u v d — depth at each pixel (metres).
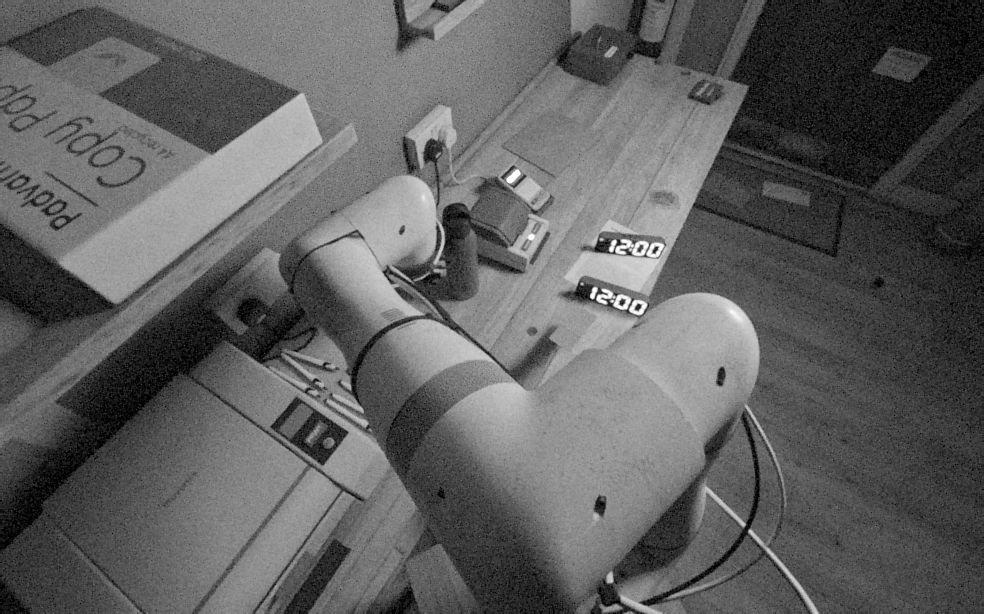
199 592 0.555
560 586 0.253
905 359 1.742
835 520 1.436
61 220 0.288
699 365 0.318
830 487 1.490
